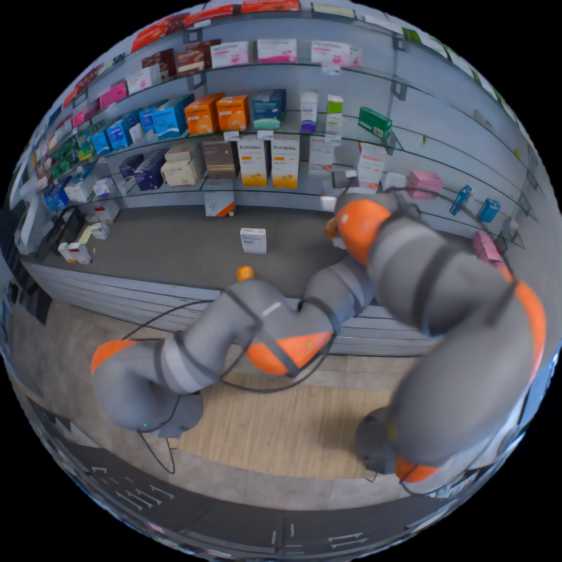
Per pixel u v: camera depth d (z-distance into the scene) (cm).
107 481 55.8
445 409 12.2
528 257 70.0
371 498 107.2
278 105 55.8
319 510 106.1
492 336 12.6
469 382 11.8
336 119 57.4
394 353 153.1
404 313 27.1
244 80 63.4
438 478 102.0
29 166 62.3
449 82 39.9
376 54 44.2
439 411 12.5
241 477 124.5
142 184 84.9
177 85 62.7
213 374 46.7
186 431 72.8
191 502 88.6
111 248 110.0
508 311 13.0
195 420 73.3
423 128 67.2
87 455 73.9
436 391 13.6
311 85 63.5
